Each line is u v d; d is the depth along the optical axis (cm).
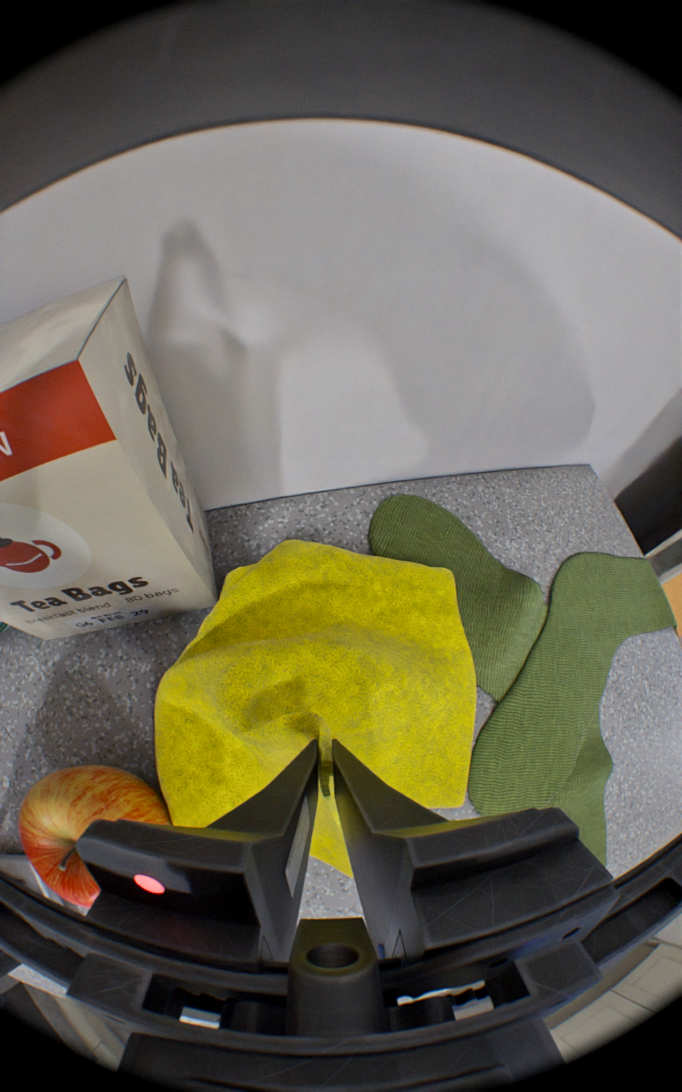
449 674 16.9
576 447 26.4
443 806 14.2
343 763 8.4
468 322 13.8
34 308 7.6
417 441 21.7
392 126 5.1
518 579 19.6
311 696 13.4
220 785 13.8
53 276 6.9
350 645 14.3
